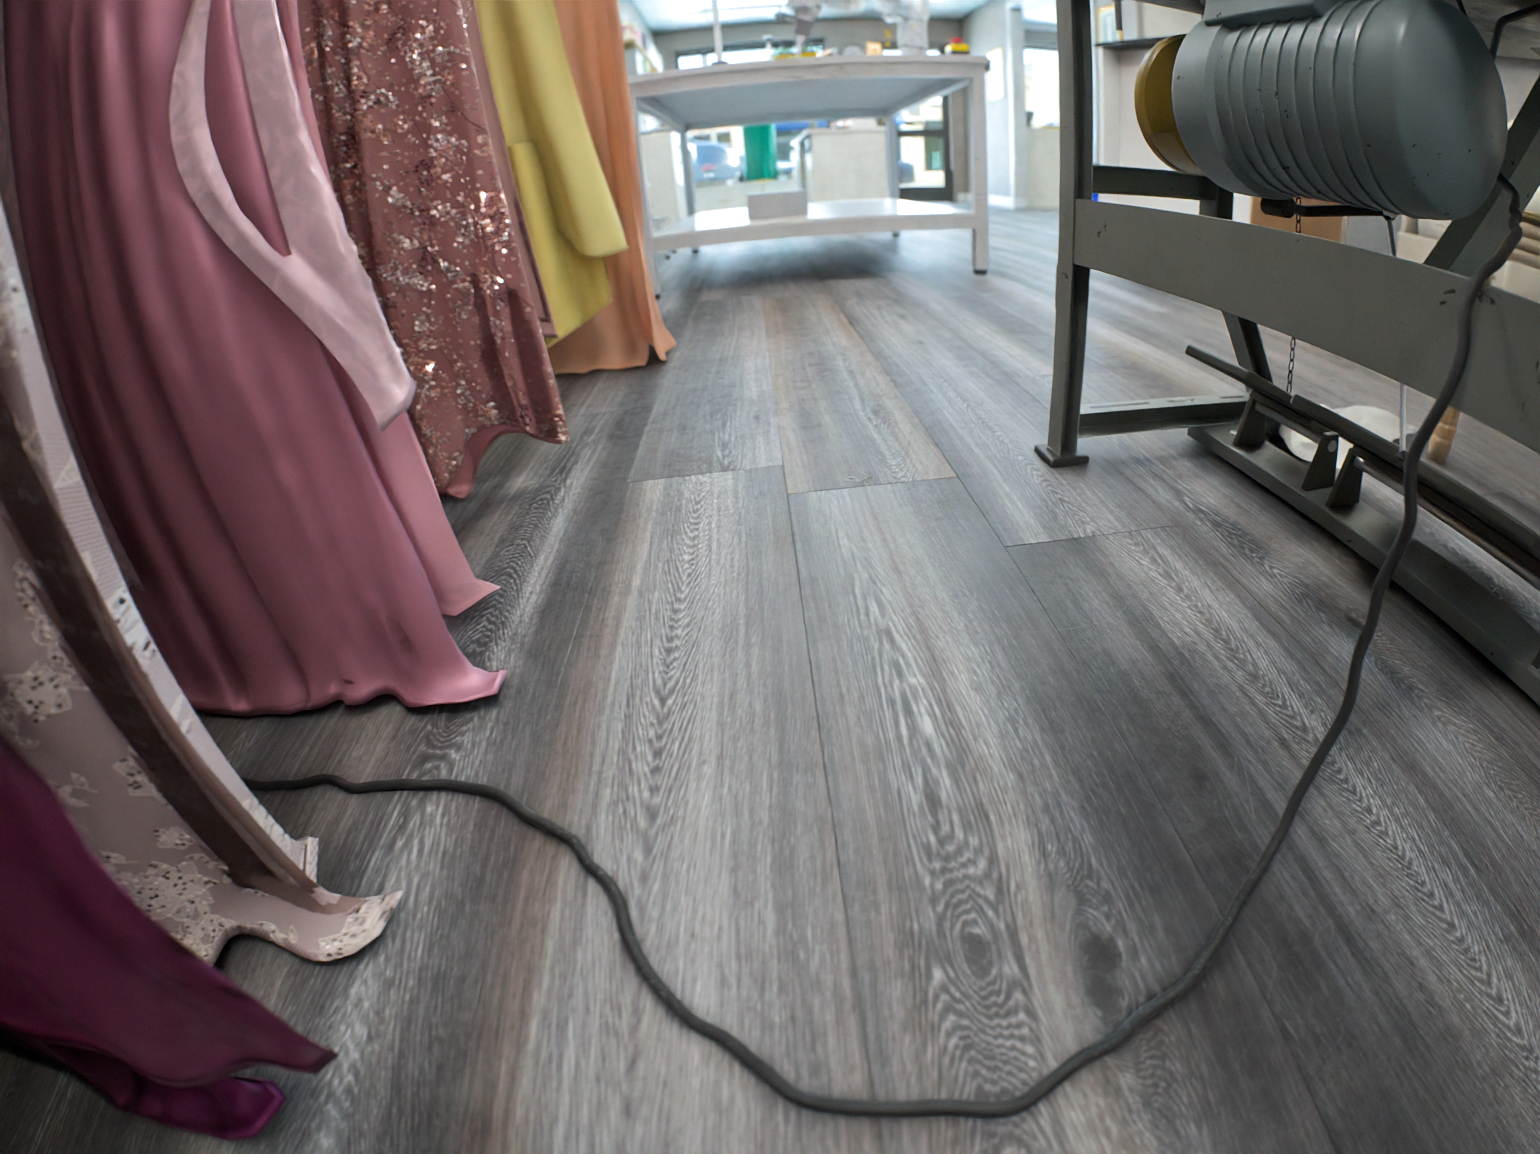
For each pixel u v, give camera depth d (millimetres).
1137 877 358
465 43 649
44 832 104
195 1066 160
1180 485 807
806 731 499
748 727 506
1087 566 664
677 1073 277
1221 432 880
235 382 390
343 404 427
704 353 1542
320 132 660
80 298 324
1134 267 628
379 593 490
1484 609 471
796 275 2587
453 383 871
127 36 239
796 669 563
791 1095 260
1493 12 288
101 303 323
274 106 317
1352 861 328
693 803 443
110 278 320
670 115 2842
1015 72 5885
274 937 311
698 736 500
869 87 2587
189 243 335
